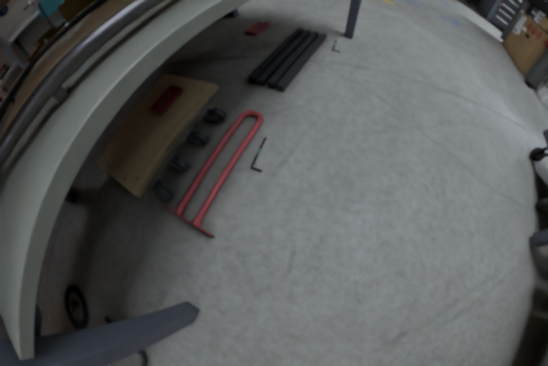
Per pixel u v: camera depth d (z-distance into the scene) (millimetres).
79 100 86
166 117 574
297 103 606
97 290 393
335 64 683
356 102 613
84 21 152
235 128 557
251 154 543
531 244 427
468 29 1065
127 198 497
